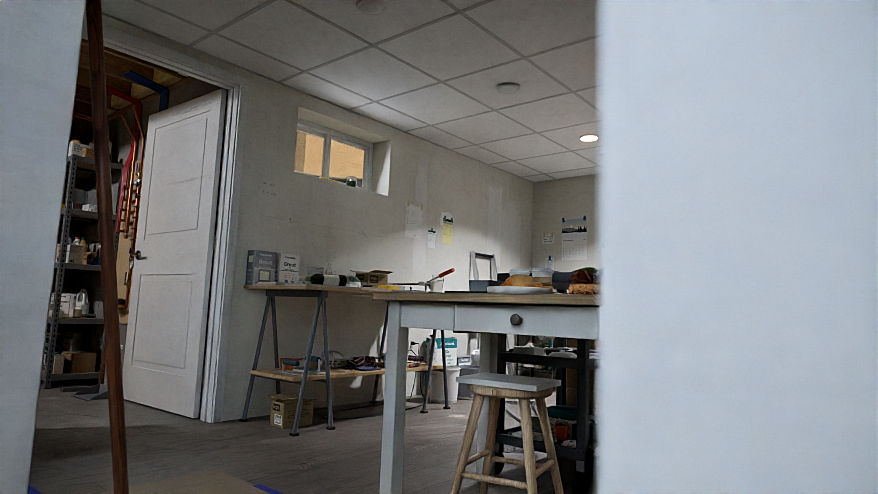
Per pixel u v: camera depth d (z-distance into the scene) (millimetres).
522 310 1637
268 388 3546
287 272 3585
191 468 2345
